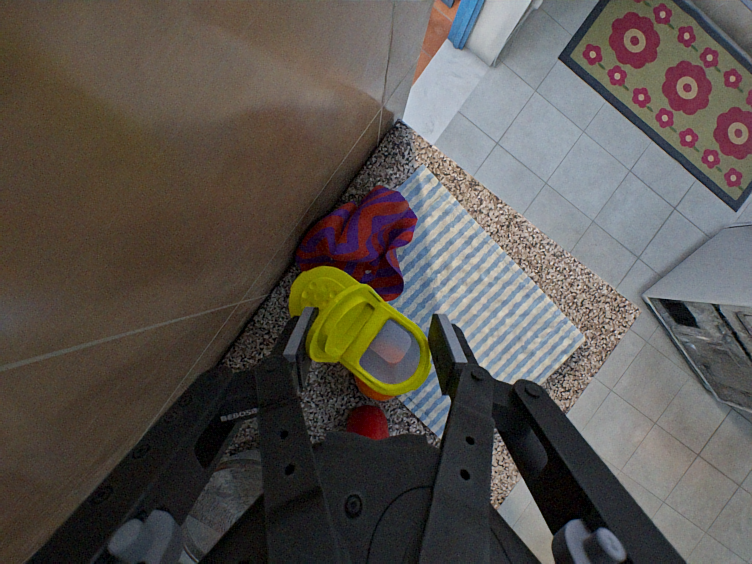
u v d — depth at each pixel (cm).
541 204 123.7
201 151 9.8
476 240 32.1
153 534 5.5
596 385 130.0
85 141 6.5
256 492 32.1
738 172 129.3
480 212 32.4
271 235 20.7
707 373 125.6
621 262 127.8
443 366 11.0
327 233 24.9
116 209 8.3
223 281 18.4
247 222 16.1
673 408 133.4
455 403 7.7
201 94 8.4
